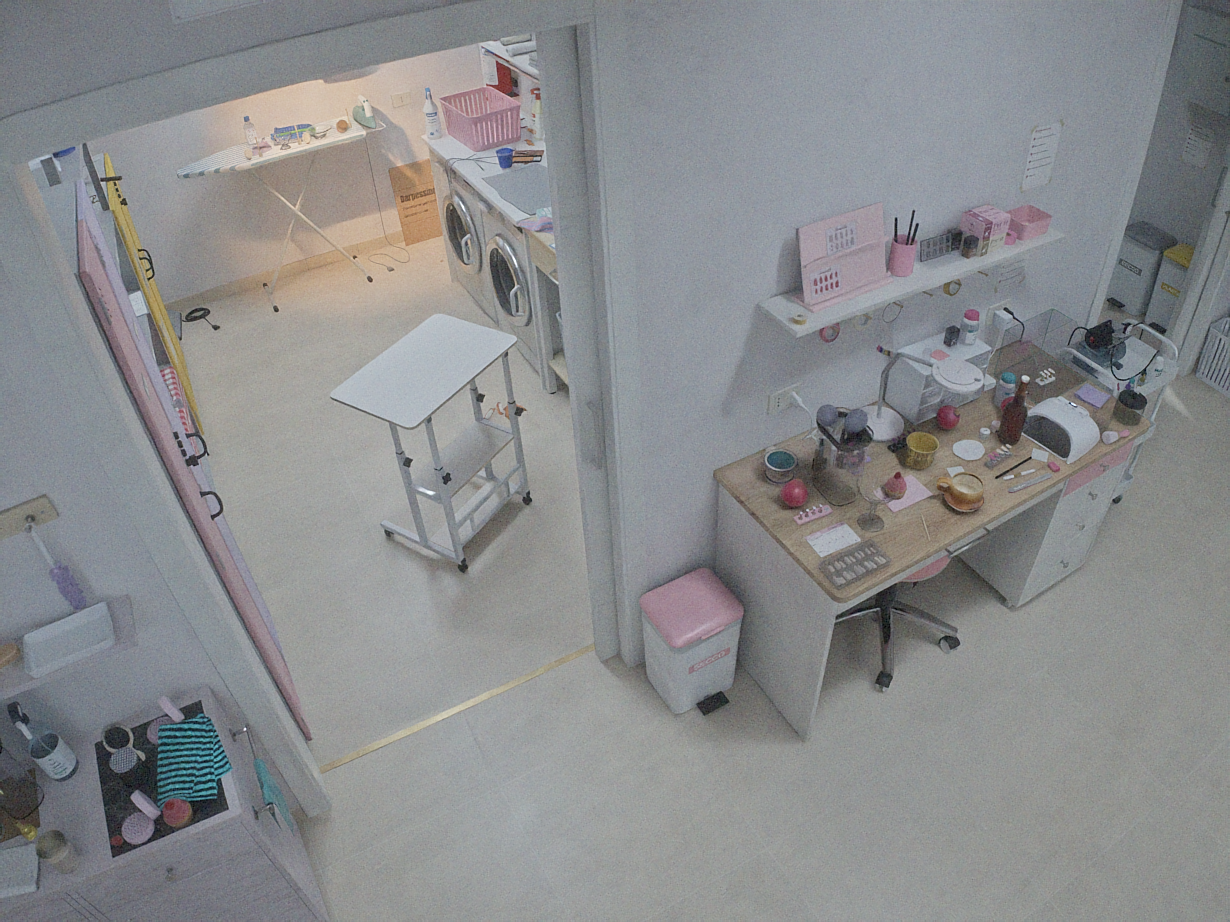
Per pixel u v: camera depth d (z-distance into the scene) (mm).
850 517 2491
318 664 3102
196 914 2025
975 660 2995
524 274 4046
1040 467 2613
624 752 2802
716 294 2263
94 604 1848
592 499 2564
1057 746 2714
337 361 4551
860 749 2764
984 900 2356
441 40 1540
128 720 2062
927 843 2506
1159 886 2319
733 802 2651
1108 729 2743
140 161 4463
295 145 4543
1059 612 3128
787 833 2564
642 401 2352
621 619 2915
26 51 1212
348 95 4847
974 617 3137
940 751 2738
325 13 1422
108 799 1894
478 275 4686
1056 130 2572
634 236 2018
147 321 3260
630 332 2177
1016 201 2672
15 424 1539
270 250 5145
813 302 2304
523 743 2840
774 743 2800
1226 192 3542
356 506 3717
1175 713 2761
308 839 2594
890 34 2047
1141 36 2525
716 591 2753
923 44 2116
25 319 1446
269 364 4565
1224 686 2820
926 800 2612
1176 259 4236
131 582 1868
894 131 2241
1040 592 3205
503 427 3470
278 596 3350
